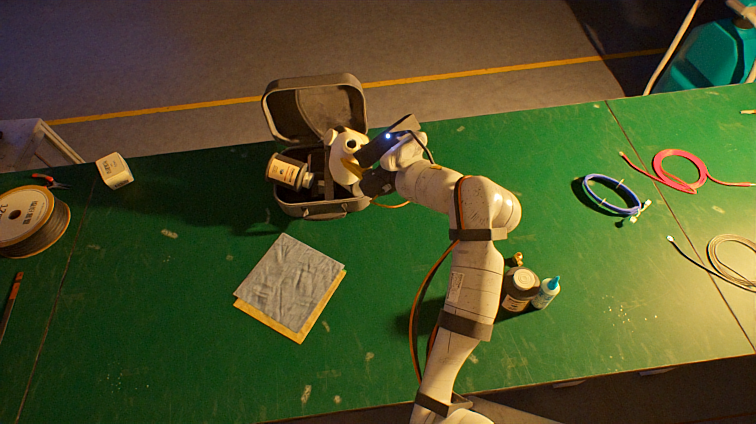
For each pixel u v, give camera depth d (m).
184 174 1.376
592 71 2.736
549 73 2.744
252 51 3.017
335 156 0.881
